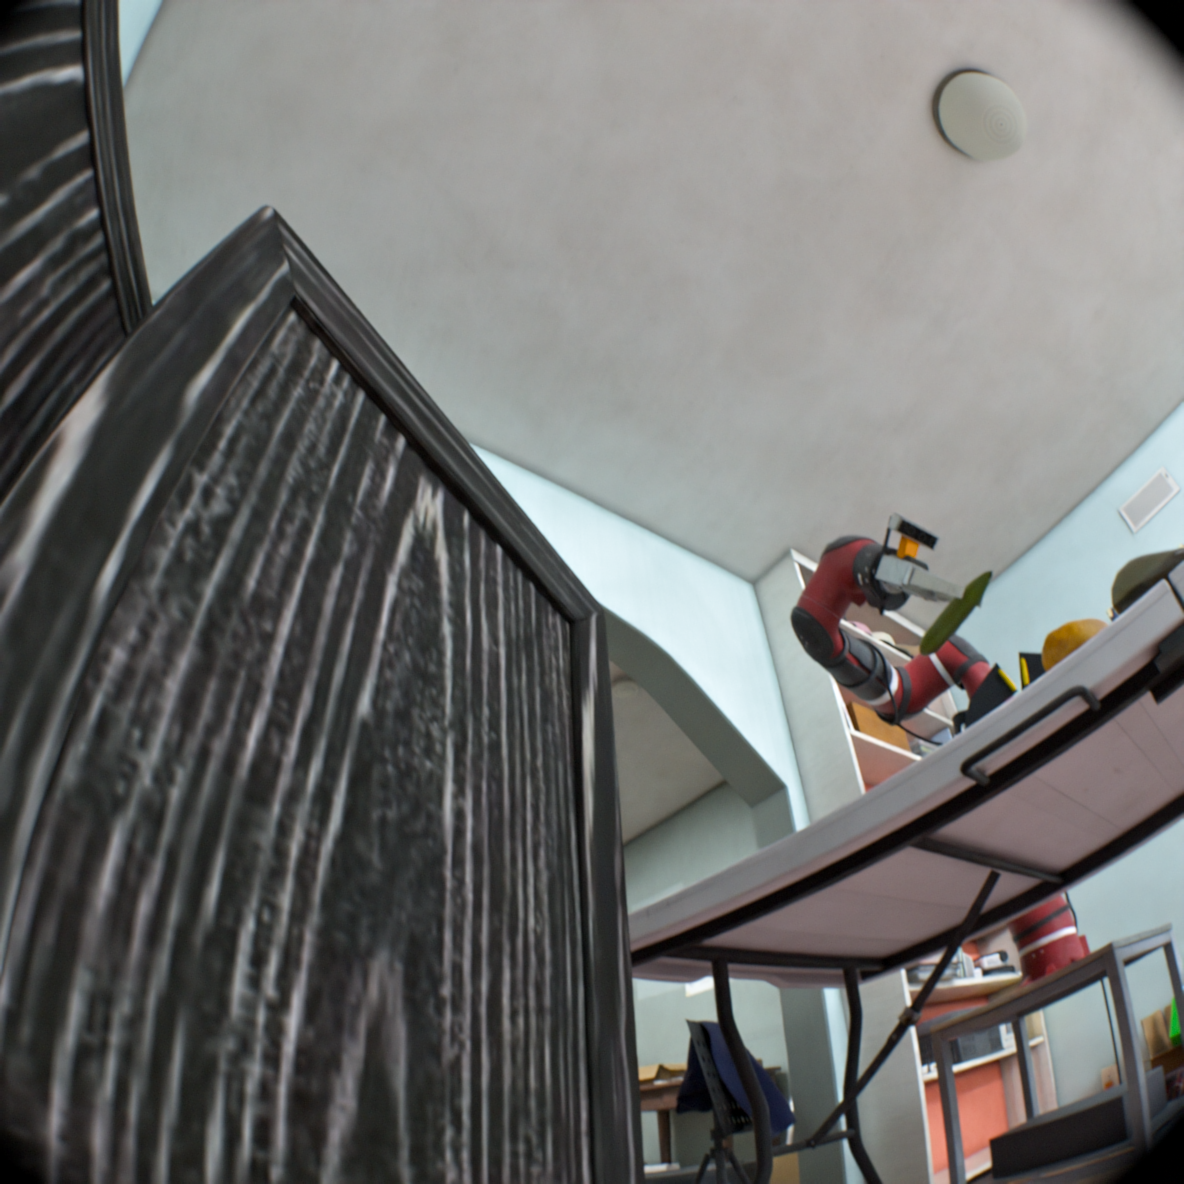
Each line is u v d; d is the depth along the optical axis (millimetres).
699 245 1925
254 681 269
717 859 3865
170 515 256
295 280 383
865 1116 1480
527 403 2303
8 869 137
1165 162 1492
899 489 2589
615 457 2468
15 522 178
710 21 1429
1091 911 1952
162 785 209
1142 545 2295
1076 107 1444
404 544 412
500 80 1554
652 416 2353
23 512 182
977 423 2363
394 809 316
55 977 140
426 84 1546
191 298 292
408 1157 217
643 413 2344
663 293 2038
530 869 397
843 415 2353
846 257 1935
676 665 2322
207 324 299
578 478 2527
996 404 2299
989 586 2986
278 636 292
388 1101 226
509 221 1860
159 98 1435
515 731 446
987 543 2803
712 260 1960
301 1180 171
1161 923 1663
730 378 2253
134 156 1549
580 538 2425
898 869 819
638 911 881
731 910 833
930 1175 1204
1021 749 565
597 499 2596
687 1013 3501
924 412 2337
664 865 4223
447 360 2176
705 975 1073
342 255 1894
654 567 2577
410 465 452
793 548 2795
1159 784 770
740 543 2768
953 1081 1048
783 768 2292
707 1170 1622
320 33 1393
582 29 1454
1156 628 468
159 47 1315
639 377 2247
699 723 2351
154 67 1358
